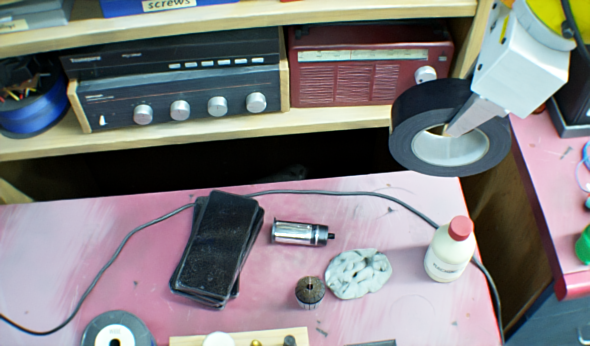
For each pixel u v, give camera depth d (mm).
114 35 673
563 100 888
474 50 753
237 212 825
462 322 780
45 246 848
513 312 978
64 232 863
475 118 512
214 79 783
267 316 790
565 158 878
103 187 1535
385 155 1373
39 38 660
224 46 750
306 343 725
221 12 676
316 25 783
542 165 871
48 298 799
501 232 1023
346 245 852
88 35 666
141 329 731
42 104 823
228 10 678
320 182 915
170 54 753
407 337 770
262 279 822
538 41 417
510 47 406
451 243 747
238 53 762
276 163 1526
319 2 685
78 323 778
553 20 382
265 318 788
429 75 802
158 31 677
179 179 1541
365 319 786
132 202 895
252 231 819
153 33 679
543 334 1042
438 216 878
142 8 671
